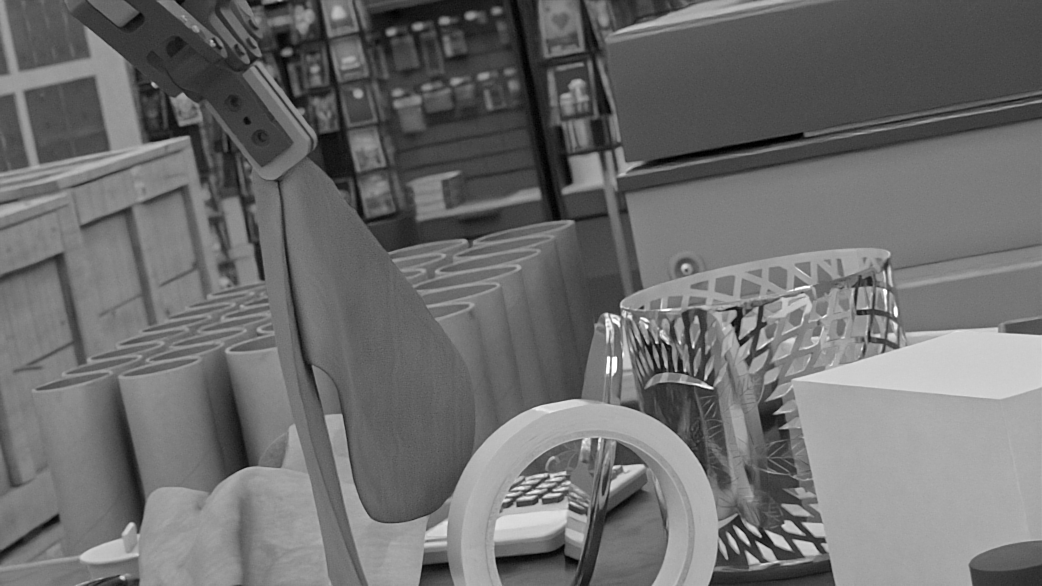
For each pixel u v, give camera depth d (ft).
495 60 40.965
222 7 3.101
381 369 3.199
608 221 38.853
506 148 41.158
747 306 3.381
